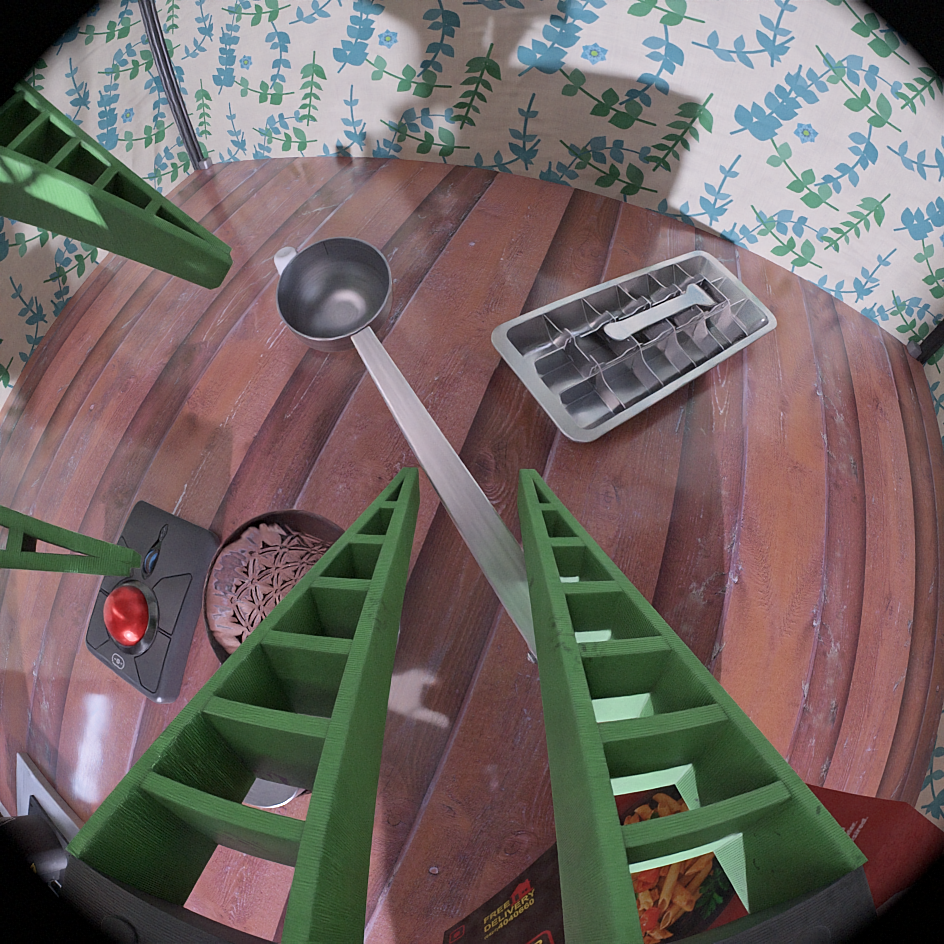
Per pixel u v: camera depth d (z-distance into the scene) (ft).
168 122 1.395
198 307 1.268
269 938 0.495
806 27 0.492
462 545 0.957
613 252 1.367
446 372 1.139
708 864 0.317
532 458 1.043
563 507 0.305
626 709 0.200
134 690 0.765
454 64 1.147
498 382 1.129
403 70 1.205
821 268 1.320
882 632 0.832
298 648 0.174
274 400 1.104
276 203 1.522
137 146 1.305
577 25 0.876
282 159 1.724
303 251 0.335
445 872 0.647
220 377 1.139
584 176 1.480
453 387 1.121
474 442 1.058
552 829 0.696
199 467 1.021
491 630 0.884
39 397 1.136
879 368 1.237
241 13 0.882
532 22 0.909
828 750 0.711
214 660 0.825
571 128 1.295
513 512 0.989
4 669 0.690
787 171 1.049
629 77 1.010
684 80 0.933
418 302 1.244
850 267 1.224
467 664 0.854
